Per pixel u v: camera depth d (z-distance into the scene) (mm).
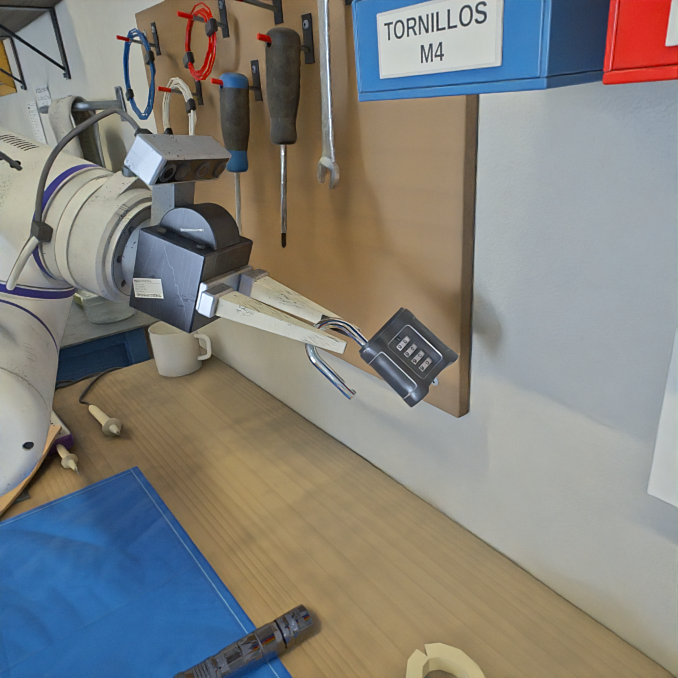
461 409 532
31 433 348
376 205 539
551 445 475
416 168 483
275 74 529
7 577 576
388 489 663
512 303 465
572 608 499
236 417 839
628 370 400
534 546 526
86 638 503
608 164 370
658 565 427
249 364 943
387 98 259
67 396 939
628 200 366
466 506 589
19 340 392
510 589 521
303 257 672
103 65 1091
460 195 453
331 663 465
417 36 232
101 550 602
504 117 422
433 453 608
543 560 522
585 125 375
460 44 217
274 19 582
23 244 432
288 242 691
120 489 696
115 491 693
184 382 959
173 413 863
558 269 421
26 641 505
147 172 380
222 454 752
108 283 435
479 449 548
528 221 430
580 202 393
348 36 504
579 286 412
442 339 518
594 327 411
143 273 418
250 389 919
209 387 935
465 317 497
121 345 1239
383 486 669
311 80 564
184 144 408
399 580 539
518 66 203
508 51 204
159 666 473
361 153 535
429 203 482
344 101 533
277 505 650
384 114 495
